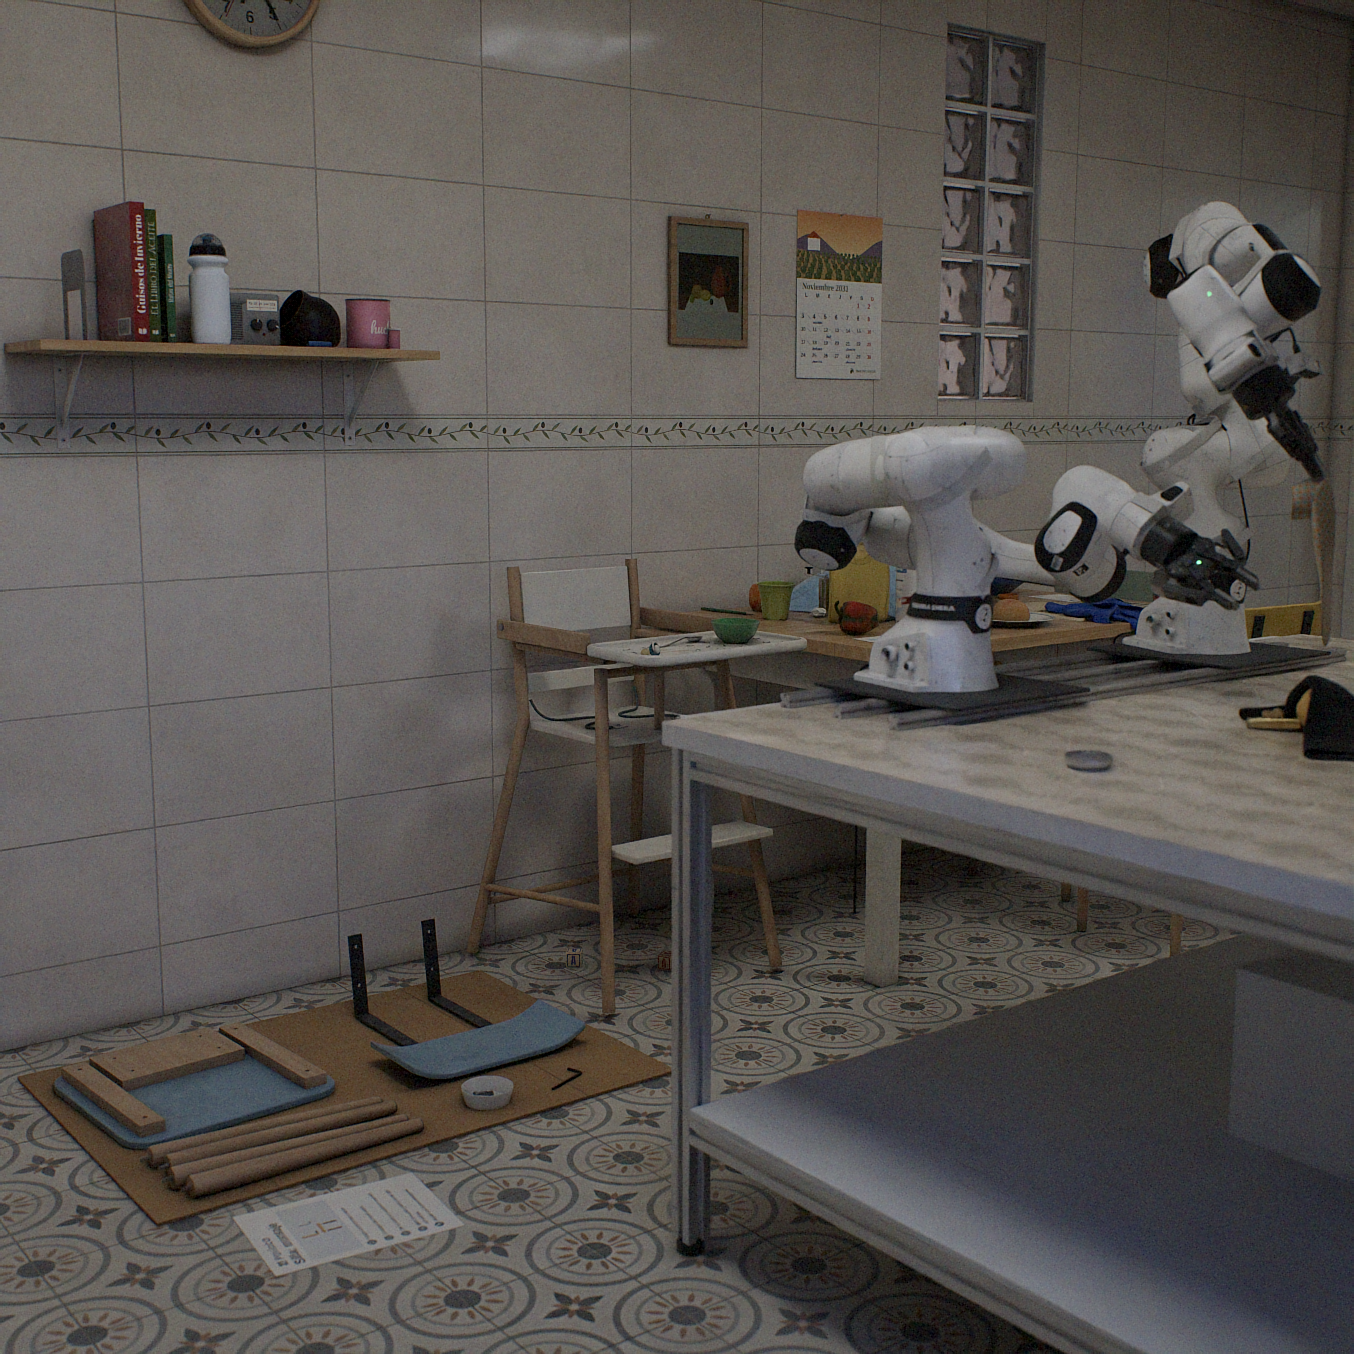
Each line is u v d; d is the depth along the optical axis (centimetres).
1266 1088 227.5
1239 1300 189.2
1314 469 232.7
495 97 365.3
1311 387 568.5
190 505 334.6
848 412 440.1
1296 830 174.2
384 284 354.5
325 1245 248.8
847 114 427.4
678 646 347.2
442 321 364.0
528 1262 244.0
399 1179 270.4
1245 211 534.1
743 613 404.8
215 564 339.3
